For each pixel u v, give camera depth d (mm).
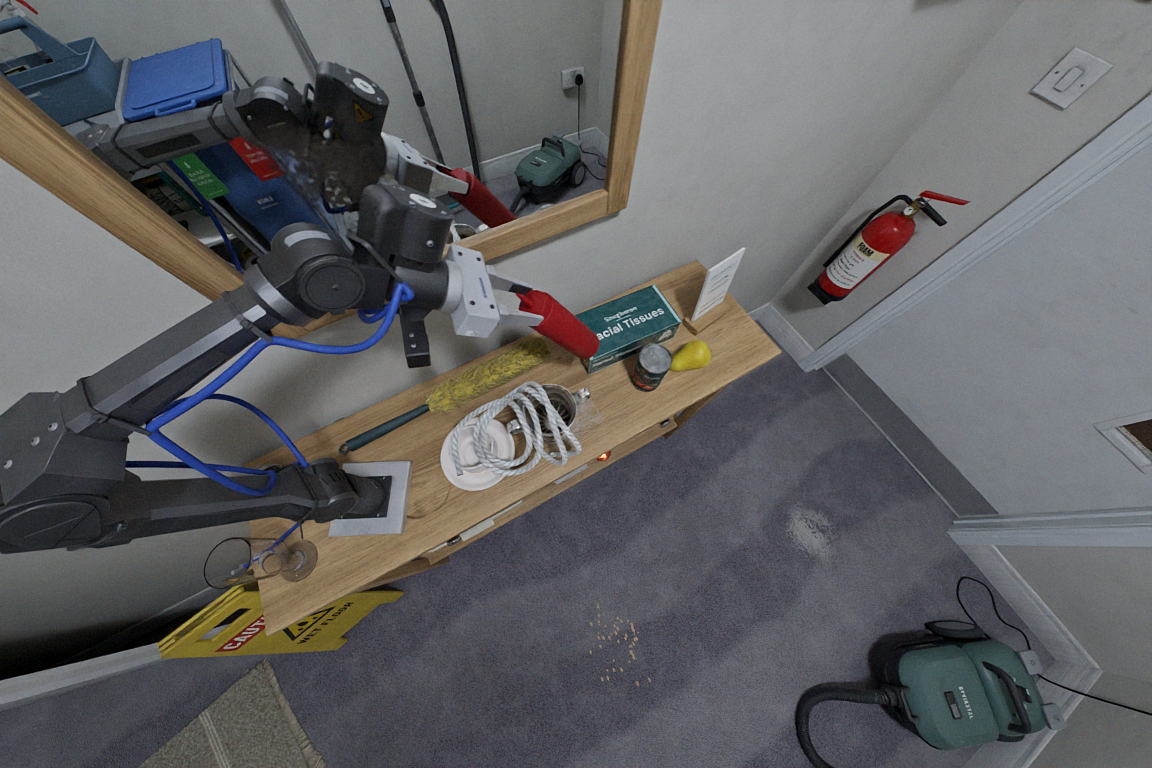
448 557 1299
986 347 1054
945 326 1130
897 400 1388
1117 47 601
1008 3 657
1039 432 1019
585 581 1269
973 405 1152
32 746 1017
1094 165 682
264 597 561
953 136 870
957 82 818
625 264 780
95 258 309
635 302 741
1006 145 794
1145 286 731
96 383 224
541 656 1169
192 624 729
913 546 1321
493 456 589
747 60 489
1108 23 597
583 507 1381
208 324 243
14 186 246
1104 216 744
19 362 341
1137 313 757
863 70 624
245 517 385
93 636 999
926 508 1383
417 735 1073
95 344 368
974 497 1270
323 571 579
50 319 327
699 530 1347
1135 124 614
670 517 1367
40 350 343
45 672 626
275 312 254
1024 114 746
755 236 991
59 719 1053
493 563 1292
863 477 1437
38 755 1008
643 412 709
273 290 247
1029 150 764
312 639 1023
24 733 1030
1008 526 1151
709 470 1447
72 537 240
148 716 1070
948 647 1041
